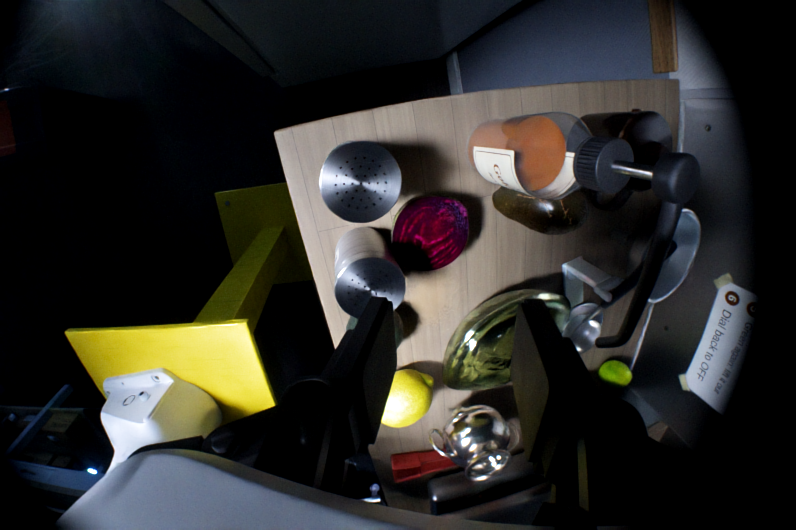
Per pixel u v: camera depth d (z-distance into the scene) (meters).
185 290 1.333
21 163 0.631
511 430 0.489
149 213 1.190
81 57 0.927
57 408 1.336
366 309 0.090
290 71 0.811
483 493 0.461
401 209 0.281
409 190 0.313
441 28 0.649
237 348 0.385
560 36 0.480
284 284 1.349
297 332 1.449
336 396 0.067
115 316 1.369
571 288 0.369
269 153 1.140
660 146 0.206
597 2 0.364
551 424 0.051
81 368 1.499
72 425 1.260
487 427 0.348
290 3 0.392
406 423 0.349
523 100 0.284
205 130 1.089
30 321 1.361
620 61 0.367
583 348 0.388
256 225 1.229
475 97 0.282
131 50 0.948
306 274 1.323
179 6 0.310
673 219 0.110
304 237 0.326
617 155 0.144
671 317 0.362
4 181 1.065
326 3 0.420
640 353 0.434
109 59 0.948
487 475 0.344
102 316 1.366
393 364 0.099
